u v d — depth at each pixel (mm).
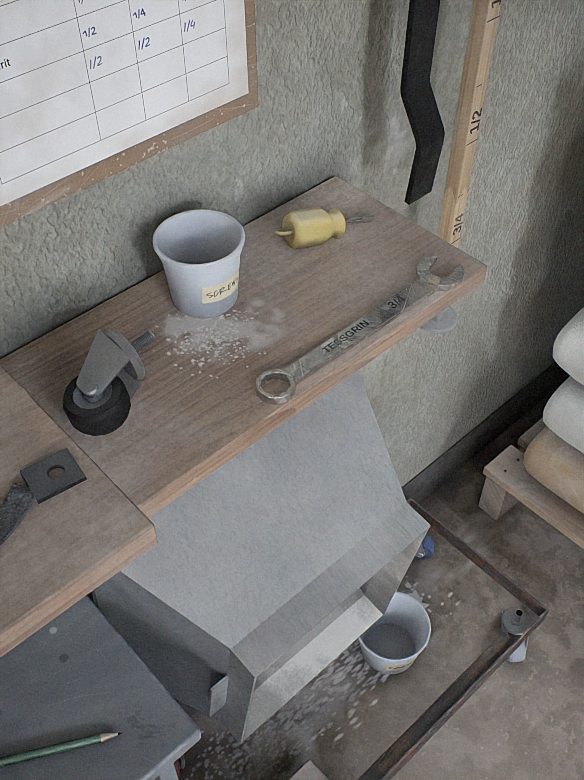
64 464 466
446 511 1524
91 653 819
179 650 880
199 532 823
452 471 1565
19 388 508
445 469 1532
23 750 759
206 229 698
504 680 1316
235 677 841
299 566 846
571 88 1068
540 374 1610
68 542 436
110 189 650
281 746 1250
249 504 849
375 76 792
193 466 594
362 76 780
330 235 744
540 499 1410
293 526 857
